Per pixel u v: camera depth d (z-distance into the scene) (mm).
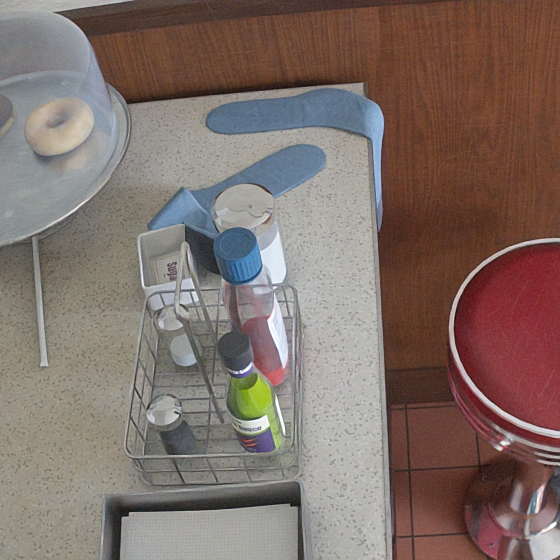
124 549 796
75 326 1009
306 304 984
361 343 942
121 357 972
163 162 1165
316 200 1083
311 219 1064
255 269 798
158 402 822
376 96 1260
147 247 1043
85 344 991
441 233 1493
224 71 1231
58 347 993
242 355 737
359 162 1115
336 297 985
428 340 1748
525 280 1269
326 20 1156
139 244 1015
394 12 1141
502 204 1431
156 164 1164
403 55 1198
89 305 1026
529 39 1164
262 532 789
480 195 1416
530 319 1228
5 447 917
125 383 950
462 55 1193
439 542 1709
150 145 1191
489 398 1165
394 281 1601
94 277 1053
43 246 1098
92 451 901
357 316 965
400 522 1749
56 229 1109
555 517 1670
